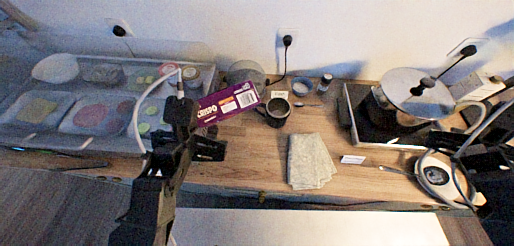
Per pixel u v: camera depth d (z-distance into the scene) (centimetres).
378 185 58.5
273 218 68.8
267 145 65.6
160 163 26.6
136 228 21.5
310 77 83.8
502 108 27.9
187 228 66.8
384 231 66.8
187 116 26.9
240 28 65.6
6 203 134.7
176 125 27.1
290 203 136.0
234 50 74.8
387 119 58.7
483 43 62.3
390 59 72.3
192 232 66.2
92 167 58.8
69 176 145.5
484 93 59.9
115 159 62.5
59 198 136.8
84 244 121.8
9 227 126.7
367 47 68.3
